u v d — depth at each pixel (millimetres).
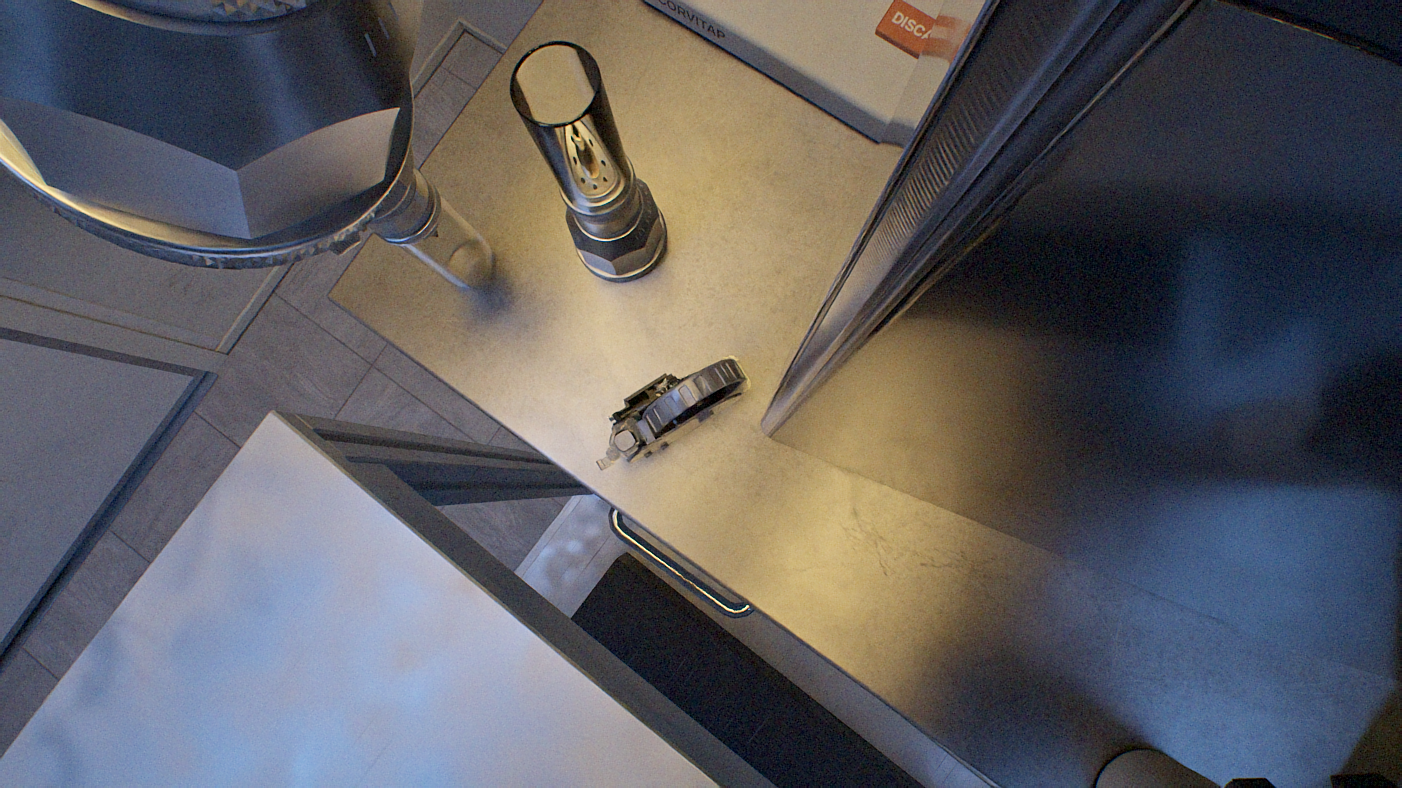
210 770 300
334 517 306
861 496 308
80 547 1308
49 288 966
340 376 1304
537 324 327
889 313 82
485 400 326
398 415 1287
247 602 305
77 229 950
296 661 301
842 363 116
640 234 292
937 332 81
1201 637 291
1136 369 68
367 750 295
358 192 80
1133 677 292
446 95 1341
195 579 308
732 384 300
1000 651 297
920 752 1018
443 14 1288
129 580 1299
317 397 1303
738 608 417
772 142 327
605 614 973
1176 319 55
